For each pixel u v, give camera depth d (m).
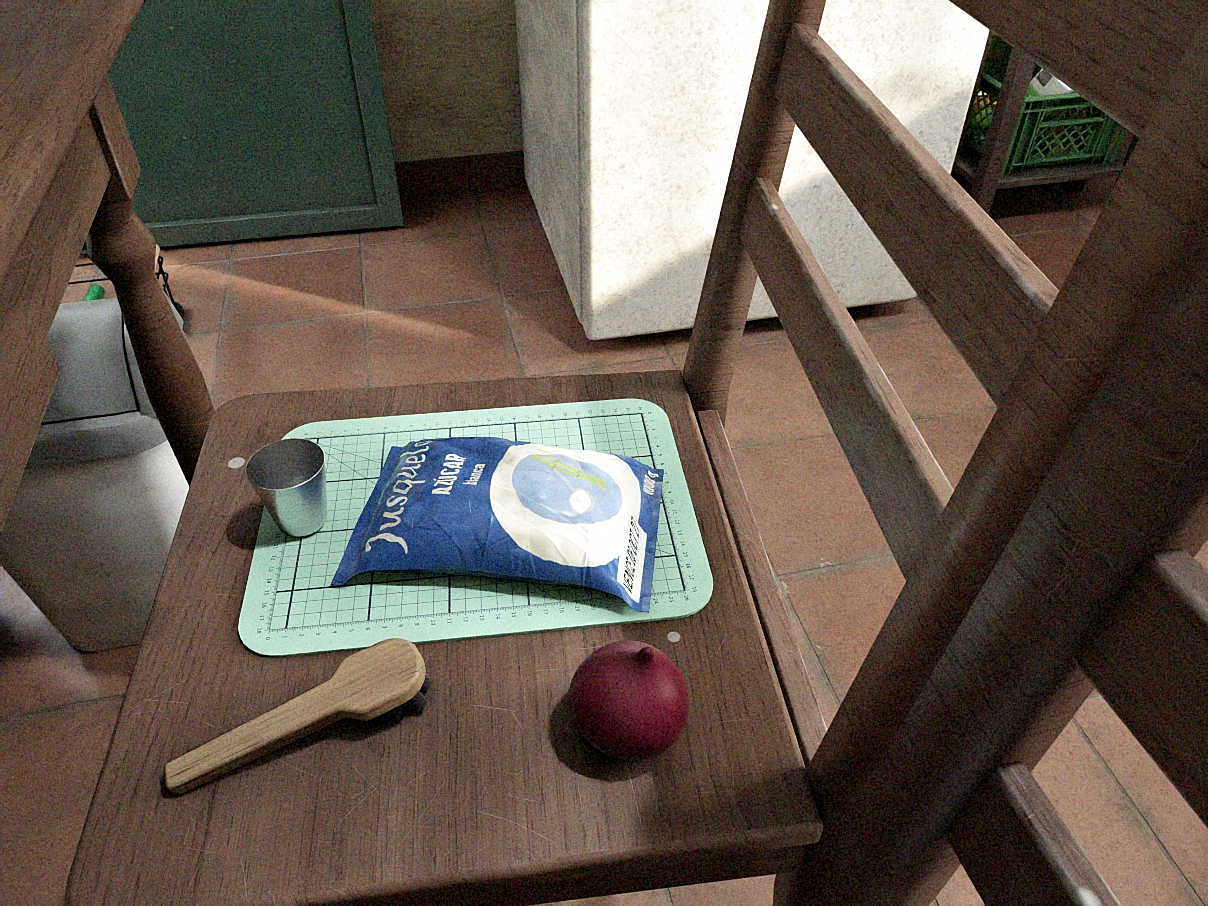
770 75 0.578
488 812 0.474
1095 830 0.928
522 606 0.572
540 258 1.789
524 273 1.746
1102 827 0.930
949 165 1.434
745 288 0.682
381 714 0.495
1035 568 0.261
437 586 0.584
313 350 1.554
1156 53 0.270
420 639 0.553
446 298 1.679
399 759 0.497
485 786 0.485
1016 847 0.287
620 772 0.491
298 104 1.683
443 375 1.502
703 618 0.569
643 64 1.220
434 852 0.458
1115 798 0.954
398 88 1.834
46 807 0.943
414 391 0.741
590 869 0.460
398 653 0.508
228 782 0.486
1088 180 2.059
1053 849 0.275
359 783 0.486
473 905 0.501
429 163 1.943
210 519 0.632
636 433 0.698
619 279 1.433
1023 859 0.284
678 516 0.632
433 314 1.638
